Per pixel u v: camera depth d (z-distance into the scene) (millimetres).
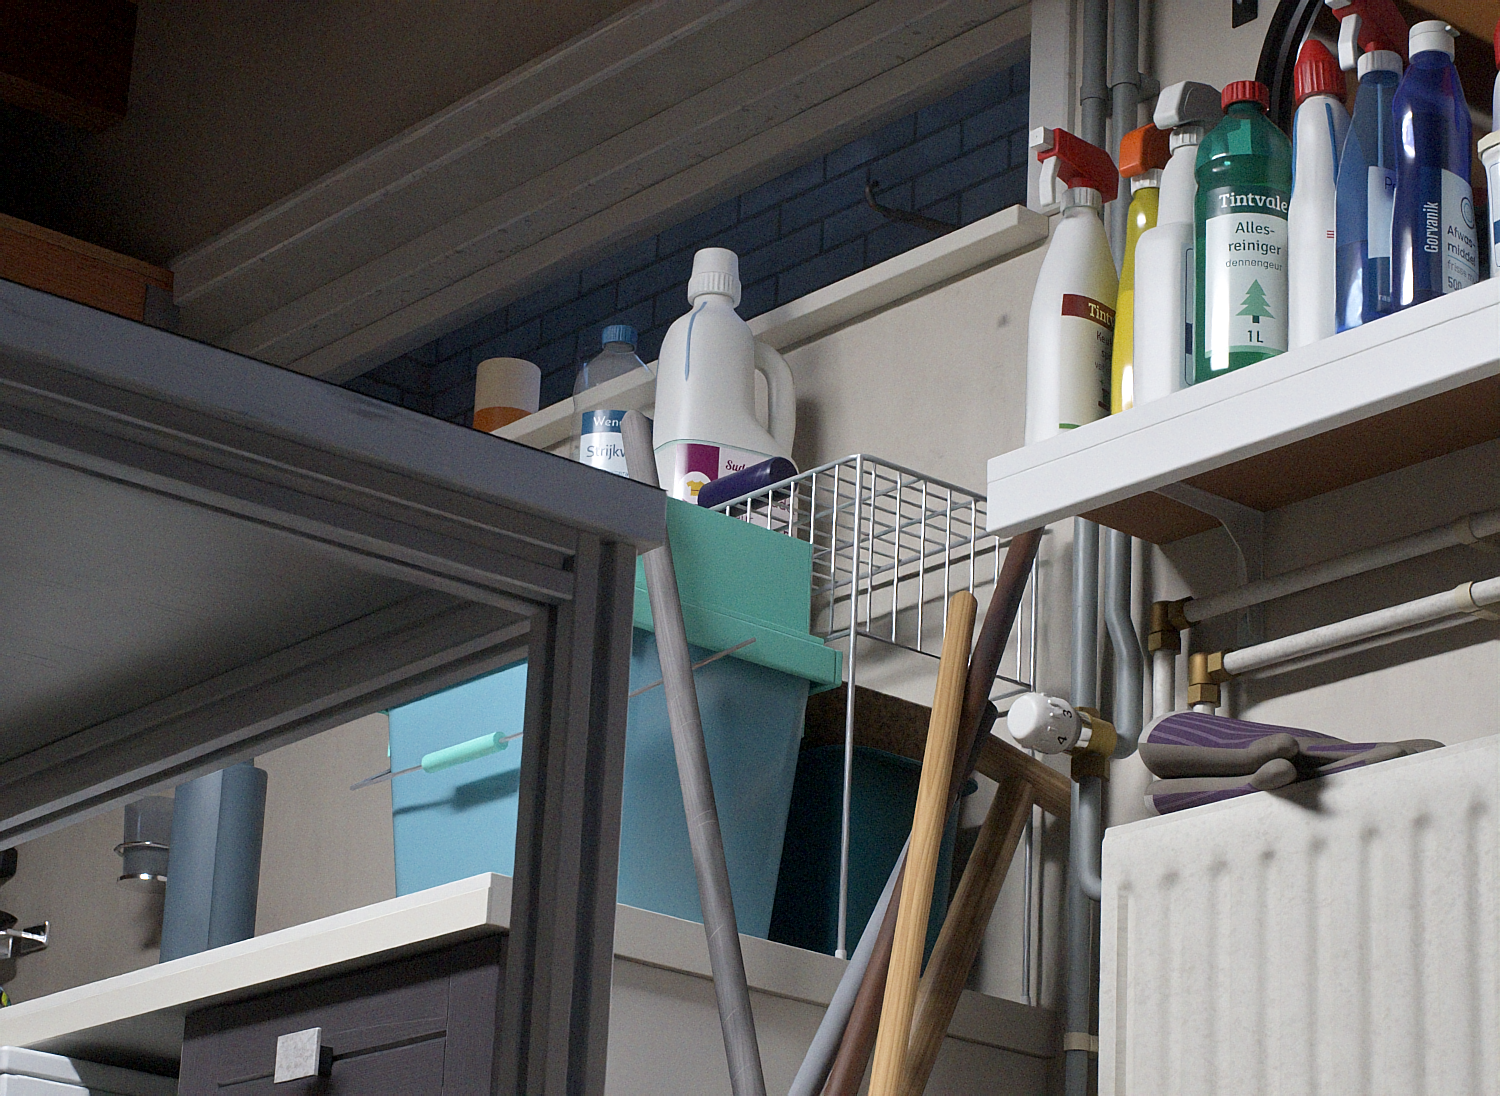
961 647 3070
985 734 3064
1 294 1722
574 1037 1852
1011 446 3314
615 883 1878
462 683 3079
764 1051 2896
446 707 3092
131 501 1915
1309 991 2717
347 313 4532
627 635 1919
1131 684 3063
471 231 4314
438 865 3065
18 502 1926
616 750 1898
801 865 3106
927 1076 2939
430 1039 2806
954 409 3390
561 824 1866
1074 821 3075
